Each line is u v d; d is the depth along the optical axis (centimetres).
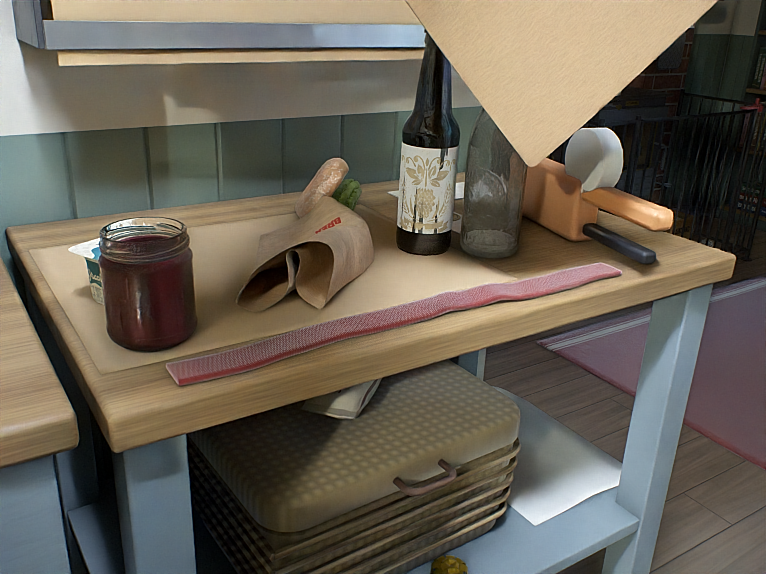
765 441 209.7
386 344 58.6
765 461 200.5
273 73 94.1
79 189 85.8
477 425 83.2
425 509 80.3
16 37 77.2
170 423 49.8
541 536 91.1
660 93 337.4
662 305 86.0
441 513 82.7
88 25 68.4
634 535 96.0
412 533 81.7
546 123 60.3
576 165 82.3
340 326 60.0
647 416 90.8
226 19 75.6
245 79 92.3
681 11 58.9
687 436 211.8
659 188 396.0
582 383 238.6
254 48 78.3
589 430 212.8
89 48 69.1
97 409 50.1
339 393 80.1
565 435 112.7
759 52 395.0
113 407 48.3
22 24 72.4
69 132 83.1
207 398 50.7
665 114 341.7
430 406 86.6
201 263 73.4
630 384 237.8
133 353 55.3
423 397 88.5
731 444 207.6
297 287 64.1
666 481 94.6
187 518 55.0
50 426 47.1
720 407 226.4
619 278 74.3
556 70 58.5
